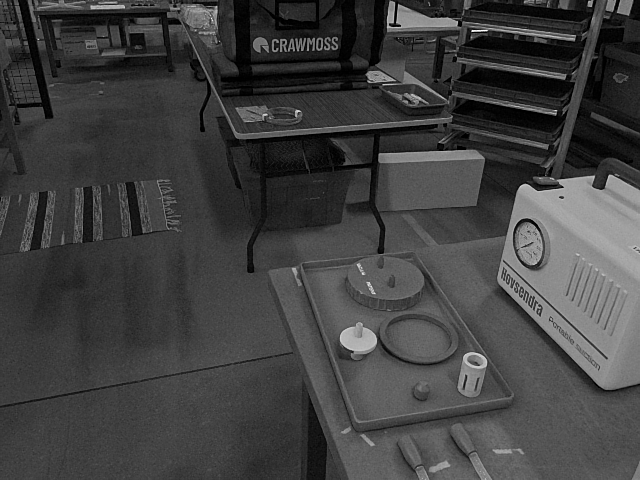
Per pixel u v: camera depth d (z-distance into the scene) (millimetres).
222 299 2218
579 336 676
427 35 3535
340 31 2065
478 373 631
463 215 2881
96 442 1617
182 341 1999
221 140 3713
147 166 3317
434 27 3509
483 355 696
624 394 665
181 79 4976
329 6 2013
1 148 3088
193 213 2828
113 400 1755
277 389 1812
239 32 1980
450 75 5330
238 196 3005
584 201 711
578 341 679
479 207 2964
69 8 4738
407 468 569
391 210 2903
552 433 612
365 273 829
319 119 1867
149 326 2066
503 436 607
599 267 630
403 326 758
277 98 2059
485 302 815
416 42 6534
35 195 2949
